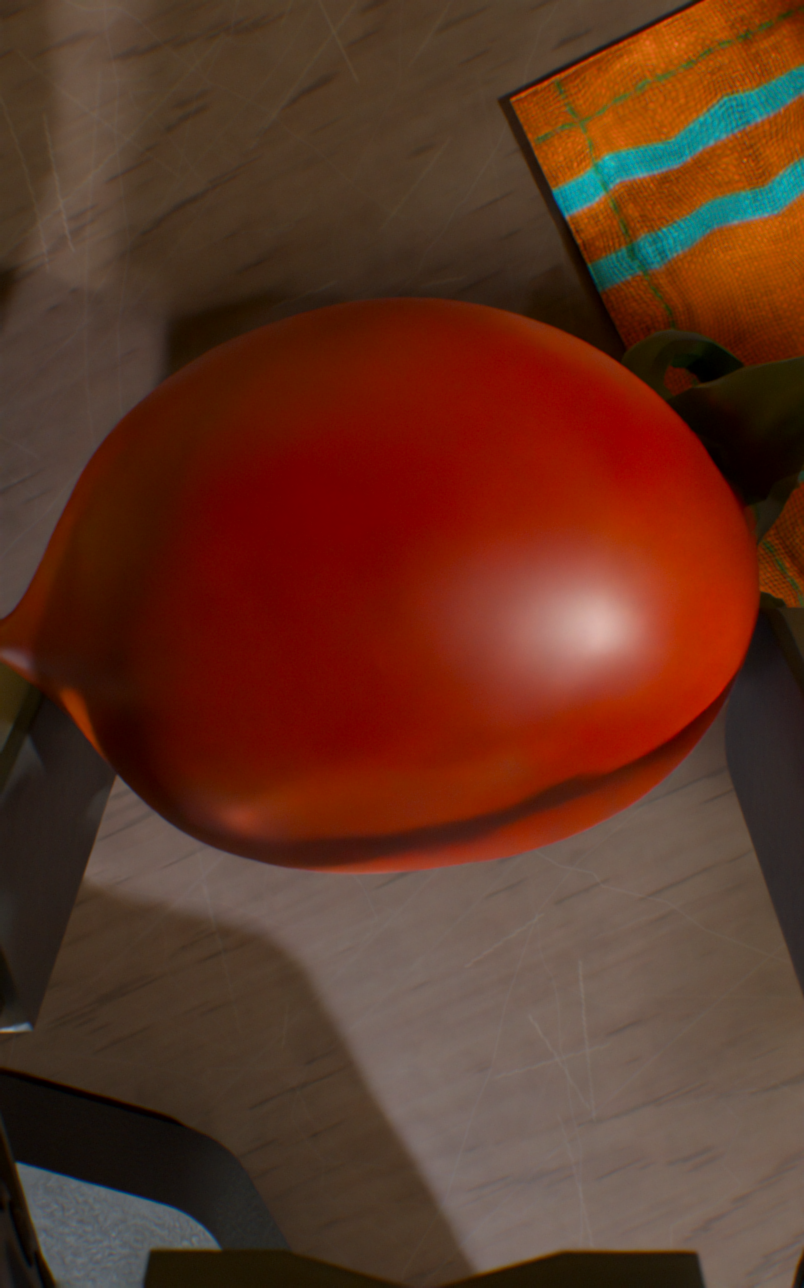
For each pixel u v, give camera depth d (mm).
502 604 81
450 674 81
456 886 145
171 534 81
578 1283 59
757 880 145
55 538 90
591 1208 149
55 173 139
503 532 81
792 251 137
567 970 146
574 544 83
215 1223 131
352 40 137
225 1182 139
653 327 138
